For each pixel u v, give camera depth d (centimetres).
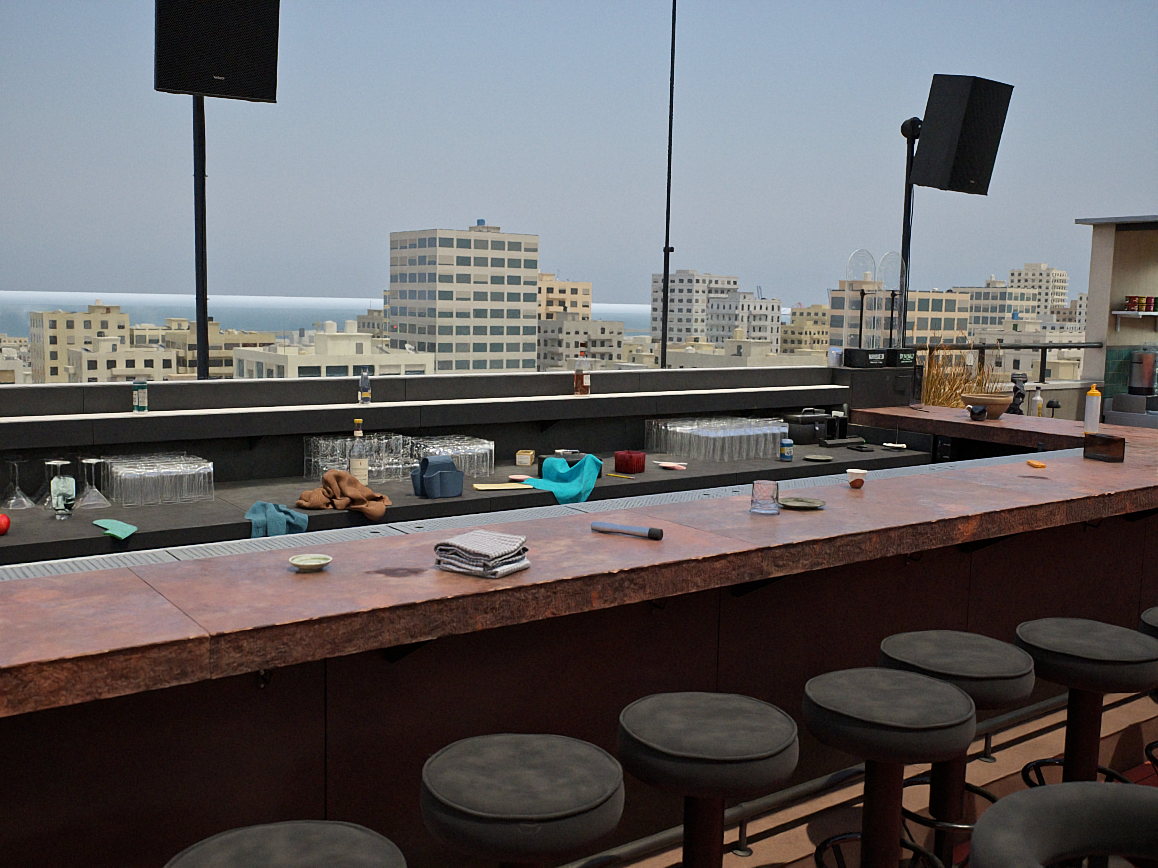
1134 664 304.3
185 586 236.1
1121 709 434.0
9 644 195.0
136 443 457.9
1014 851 150.4
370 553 270.2
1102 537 441.3
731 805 331.2
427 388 522.4
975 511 344.5
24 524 384.8
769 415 674.6
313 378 494.6
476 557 249.3
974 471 429.8
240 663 208.2
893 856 273.2
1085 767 323.3
